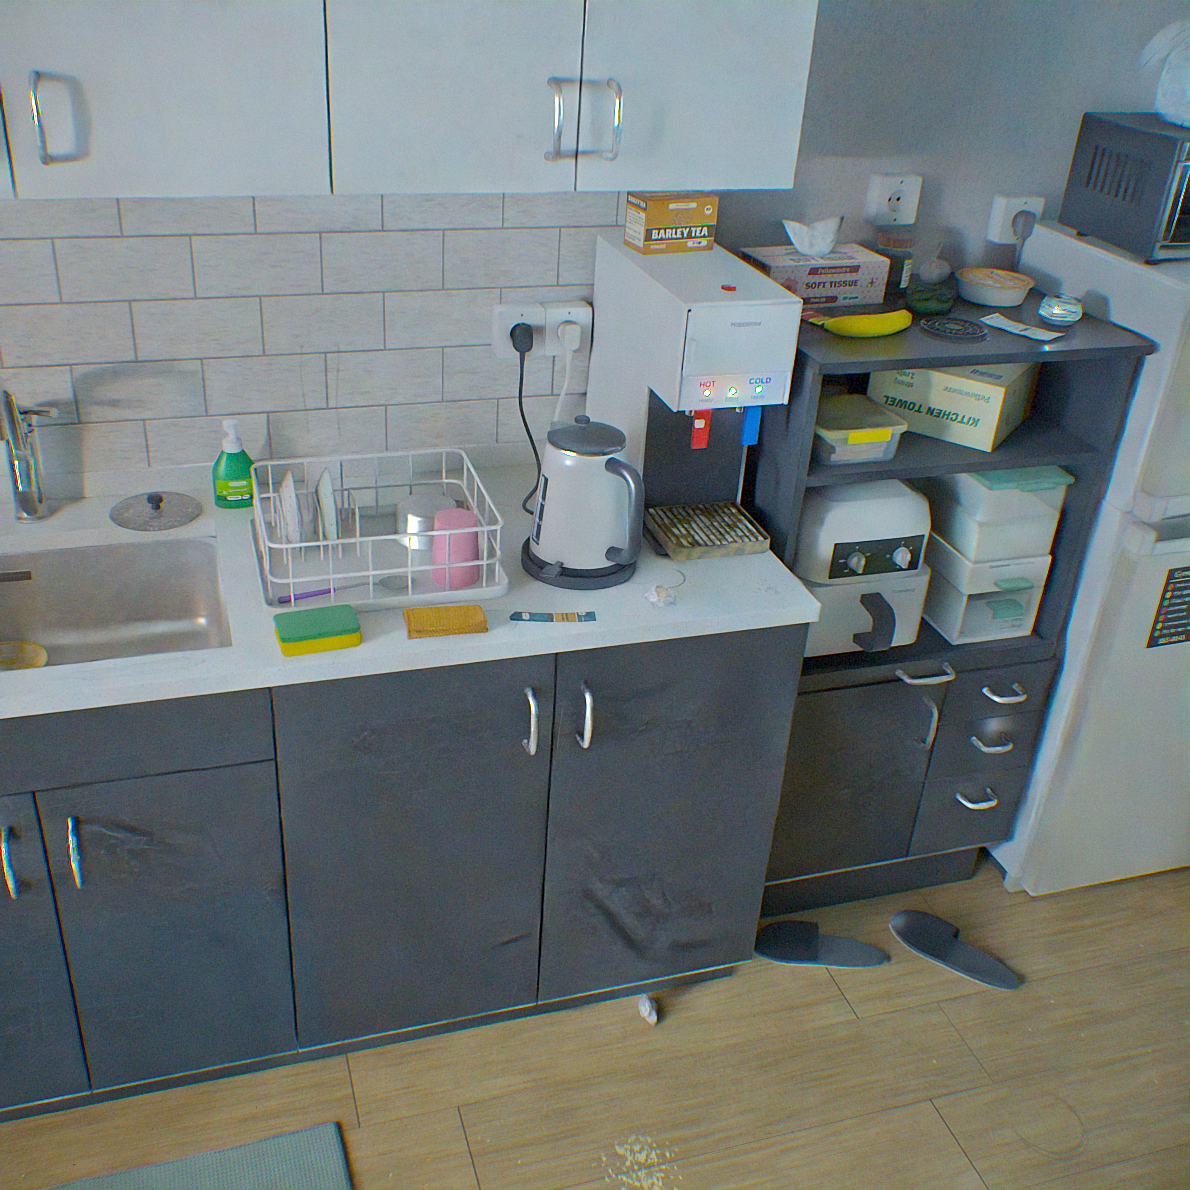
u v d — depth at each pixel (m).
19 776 1.670
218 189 1.625
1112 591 2.218
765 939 2.429
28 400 1.998
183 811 1.773
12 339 1.946
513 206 2.074
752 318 1.820
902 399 2.170
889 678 2.231
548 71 1.674
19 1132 2.027
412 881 1.961
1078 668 2.335
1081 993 2.402
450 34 1.617
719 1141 2.077
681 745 1.987
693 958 2.242
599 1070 2.190
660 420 2.004
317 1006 2.031
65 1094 1.965
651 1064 2.207
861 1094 2.173
